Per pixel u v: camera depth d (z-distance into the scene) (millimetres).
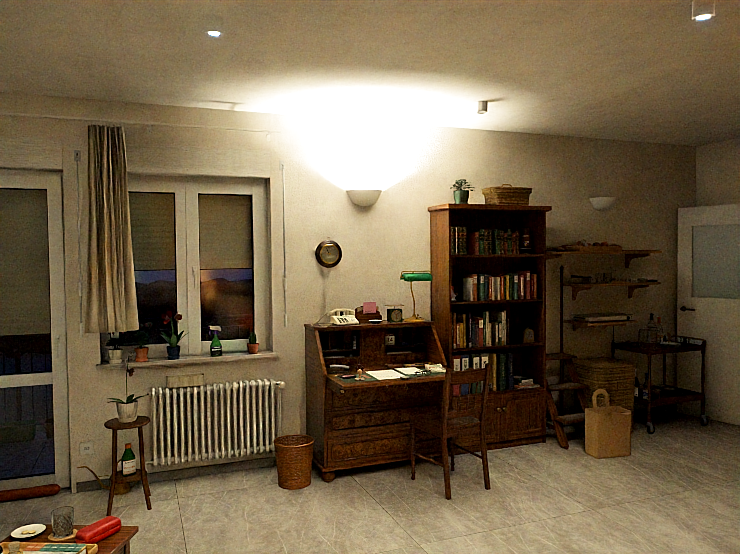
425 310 5053
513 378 5010
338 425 4278
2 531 3547
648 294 5935
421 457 4498
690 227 5859
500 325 4955
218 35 2758
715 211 5669
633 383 5331
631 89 3988
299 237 4644
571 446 5015
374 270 4877
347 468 4287
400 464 4623
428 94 4060
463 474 4397
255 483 4263
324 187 4705
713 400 5733
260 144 4515
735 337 5556
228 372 4478
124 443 4231
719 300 5662
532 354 5235
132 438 4249
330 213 4728
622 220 5789
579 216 5603
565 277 5565
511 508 3797
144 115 4216
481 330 4889
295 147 4612
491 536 3421
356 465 4314
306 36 2973
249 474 4442
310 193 4665
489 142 5231
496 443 4959
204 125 4365
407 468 4534
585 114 4685
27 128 3960
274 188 4563
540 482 4227
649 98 4223
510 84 3843
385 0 2565
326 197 4713
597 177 5666
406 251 4975
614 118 4833
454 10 2677
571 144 5547
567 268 5571
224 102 4214
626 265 5797
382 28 2879
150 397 4284
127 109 4176
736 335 5549
